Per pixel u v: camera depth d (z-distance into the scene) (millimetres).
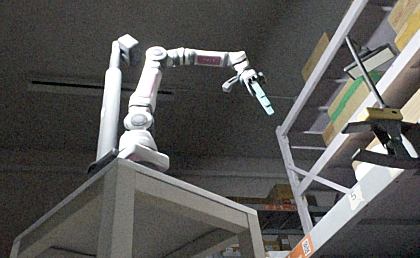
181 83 3378
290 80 3476
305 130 2595
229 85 1236
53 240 796
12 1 2639
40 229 805
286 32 3049
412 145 708
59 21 2790
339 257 1212
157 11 2793
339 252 1202
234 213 833
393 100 1715
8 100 3357
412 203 971
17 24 2781
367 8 1869
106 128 1108
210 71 3298
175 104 3586
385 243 1176
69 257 925
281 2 2832
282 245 3283
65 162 3877
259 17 2914
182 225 887
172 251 1002
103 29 2874
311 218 2226
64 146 3929
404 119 1626
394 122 719
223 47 3105
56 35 2881
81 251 946
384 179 776
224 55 1284
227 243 897
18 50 2957
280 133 2537
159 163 976
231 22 2925
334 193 4306
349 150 1999
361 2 1773
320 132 2616
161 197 703
